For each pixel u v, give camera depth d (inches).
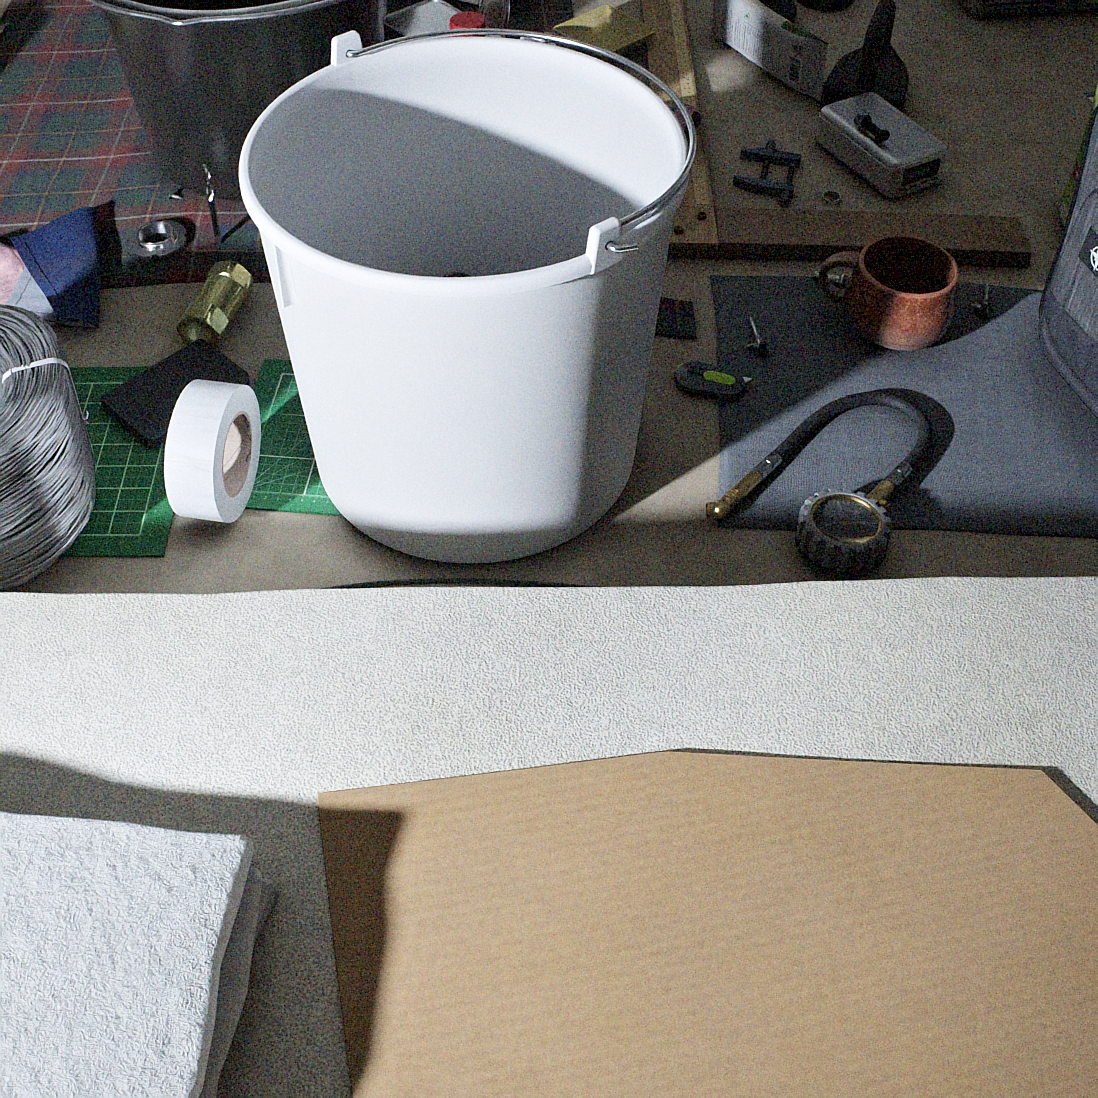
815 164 58.71
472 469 40.68
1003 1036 27.06
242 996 26.34
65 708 31.91
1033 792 30.68
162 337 50.98
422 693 32.23
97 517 45.16
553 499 42.68
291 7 48.65
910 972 27.95
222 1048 25.65
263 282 53.04
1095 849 29.77
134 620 33.58
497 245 47.90
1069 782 31.07
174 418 42.29
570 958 28.08
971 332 51.81
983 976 27.89
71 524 42.86
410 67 43.03
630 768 30.97
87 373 49.57
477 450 40.08
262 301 52.33
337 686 32.31
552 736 31.69
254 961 27.93
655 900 28.93
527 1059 26.71
